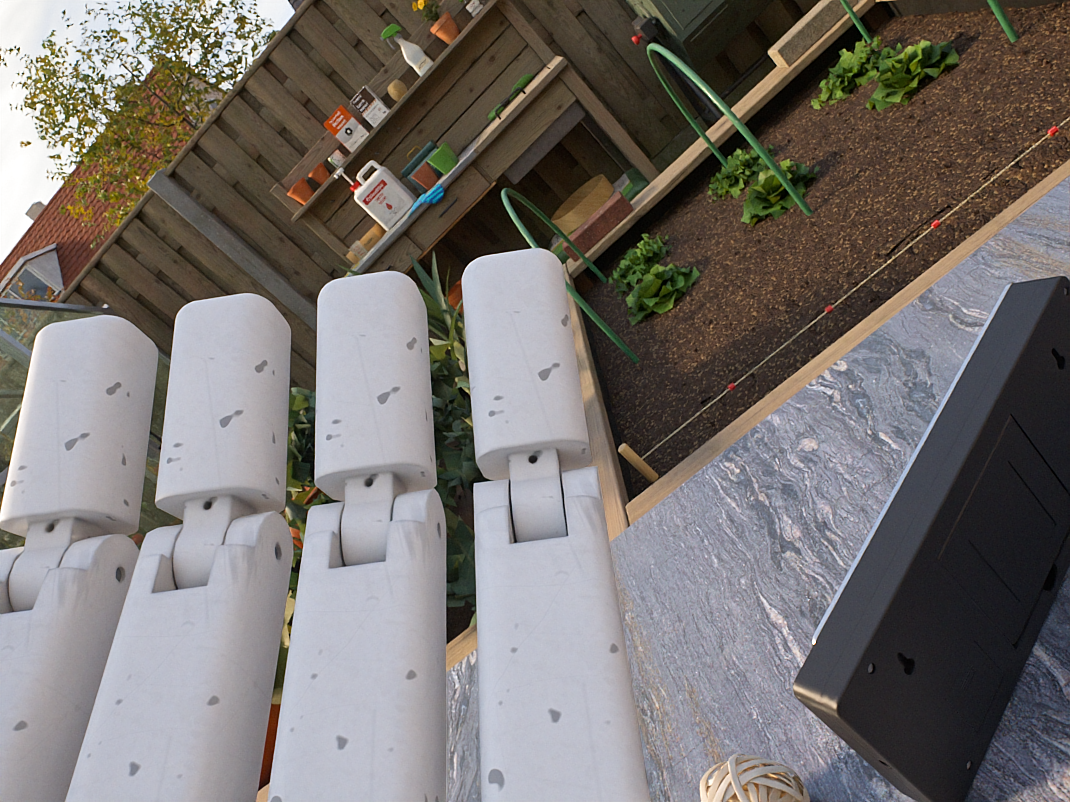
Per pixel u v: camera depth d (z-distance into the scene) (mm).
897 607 286
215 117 3522
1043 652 322
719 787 332
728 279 1375
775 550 482
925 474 315
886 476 456
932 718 295
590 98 2946
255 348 98
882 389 513
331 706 72
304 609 79
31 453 93
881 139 1312
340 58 3436
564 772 65
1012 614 319
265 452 93
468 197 3092
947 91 1256
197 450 91
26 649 80
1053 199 519
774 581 464
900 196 1133
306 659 75
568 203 3532
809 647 411
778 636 432
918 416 471
